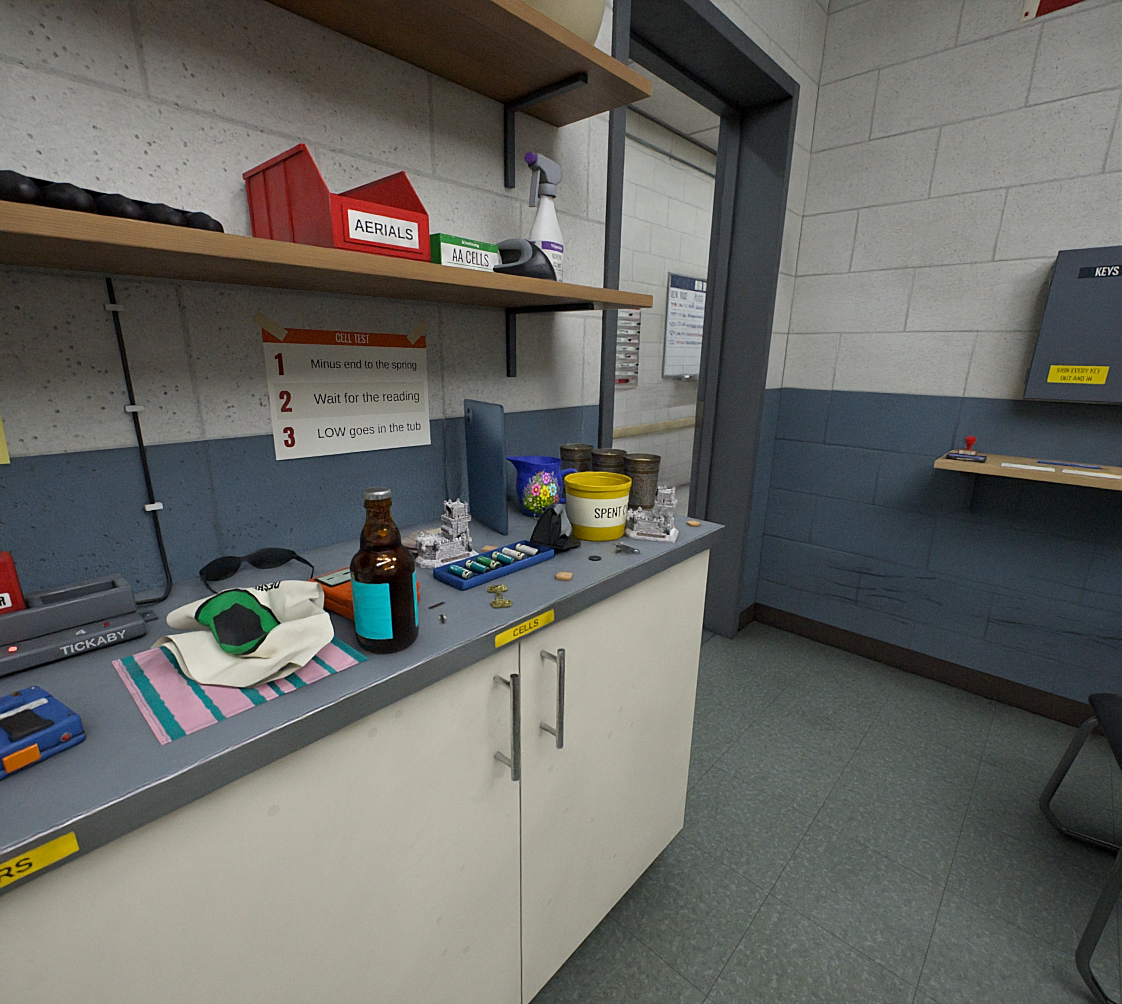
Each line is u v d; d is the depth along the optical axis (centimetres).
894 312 207.1
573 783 98.4
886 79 195.2
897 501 218.9
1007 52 173.8
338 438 99.0
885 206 202.8
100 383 73.9
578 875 106.3
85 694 57.3
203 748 49.8
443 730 72.5
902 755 180.6
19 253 57.4
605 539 105.5
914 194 196.2
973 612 209.1
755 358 220.1
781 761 177.2
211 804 52.3
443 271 77.4
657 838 130.4
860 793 164.7
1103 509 179.7
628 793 114.8
